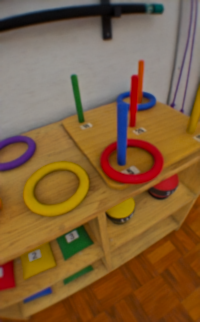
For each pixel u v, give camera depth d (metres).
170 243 0.856
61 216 0.333
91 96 0.631
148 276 0.755
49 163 0.449
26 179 0.413
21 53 0.438
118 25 0.513
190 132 0.465
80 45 0.501
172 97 0.827
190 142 0.439
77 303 0.695
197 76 0.846
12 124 0.549
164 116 0.543
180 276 0.738
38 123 0.593
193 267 0.758
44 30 0.429
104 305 0.683
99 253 0.537
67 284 0.690
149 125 0.511
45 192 0.380
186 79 0.820
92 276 0.709
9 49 0.417
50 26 0.430
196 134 0.462
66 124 0.553
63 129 0.566
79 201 0.339
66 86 0.563
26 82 0.493
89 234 0.586
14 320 0.640
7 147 0.519
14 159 0.473
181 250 0.824
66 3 0.408
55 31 0.444
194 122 0.442
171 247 0.840
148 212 0.628
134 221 0.607
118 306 0.676
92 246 0.555
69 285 0.687
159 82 0.749
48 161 0.455
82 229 0.583
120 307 0.673
